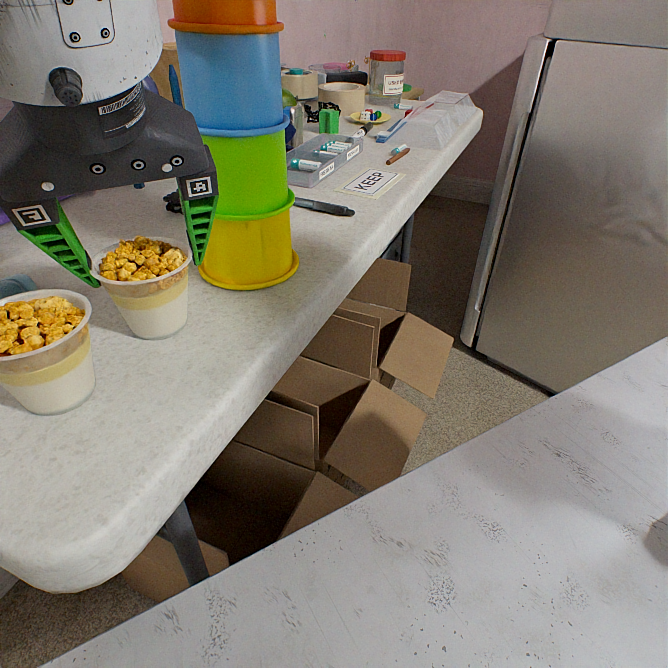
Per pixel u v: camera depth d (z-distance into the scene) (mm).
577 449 378
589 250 1093
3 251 493
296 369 1176
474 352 1524
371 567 300
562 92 989
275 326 395
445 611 280
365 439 958
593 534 320
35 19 159
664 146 907
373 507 334
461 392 1376
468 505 337
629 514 333
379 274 1262
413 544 313
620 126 943
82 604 900
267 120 368
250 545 990
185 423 308
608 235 1050
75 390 307
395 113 1018
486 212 2439
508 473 359
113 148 231
